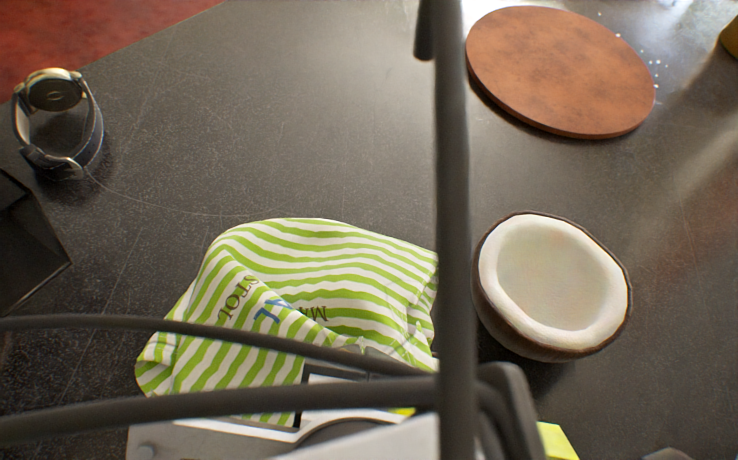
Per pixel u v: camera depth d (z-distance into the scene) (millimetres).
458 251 66
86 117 446
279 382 325
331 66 527
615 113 538
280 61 520
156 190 416
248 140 458
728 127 567
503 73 547
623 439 362
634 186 497
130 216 400
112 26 1781
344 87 513
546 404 367
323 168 453
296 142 465
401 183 457
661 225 475
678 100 580
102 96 461
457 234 67
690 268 453
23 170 408
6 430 93
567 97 541
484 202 459
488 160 488
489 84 534
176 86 481
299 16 563
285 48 531
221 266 344
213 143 451
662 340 409
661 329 415
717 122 569
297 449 195
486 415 80
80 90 430
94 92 462
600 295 367
